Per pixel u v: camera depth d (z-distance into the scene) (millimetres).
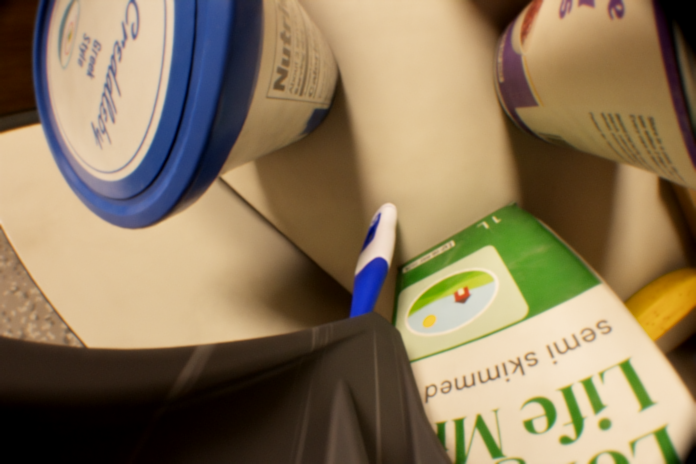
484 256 105
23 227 81
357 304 71
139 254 125
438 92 111
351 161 142
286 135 90
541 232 88
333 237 170
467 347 75
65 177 59
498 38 88
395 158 134
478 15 86
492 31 87
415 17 96
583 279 58
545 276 71
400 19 98
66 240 98
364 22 104
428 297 113
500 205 127
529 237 92
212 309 137
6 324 58
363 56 113
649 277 105
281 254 207
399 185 141
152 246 134
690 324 97
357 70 117
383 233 100
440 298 106
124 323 100
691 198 64
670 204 82
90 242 107
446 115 115
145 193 52
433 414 64
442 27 94
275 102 61
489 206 129
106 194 57
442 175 130
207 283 145
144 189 51
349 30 108
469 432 52
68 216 104
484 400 56
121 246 120
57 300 81
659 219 89
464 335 81
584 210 110
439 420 61
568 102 52
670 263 94
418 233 151
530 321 64
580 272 61
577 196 108
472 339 77
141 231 134
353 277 181
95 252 107
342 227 165
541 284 71
